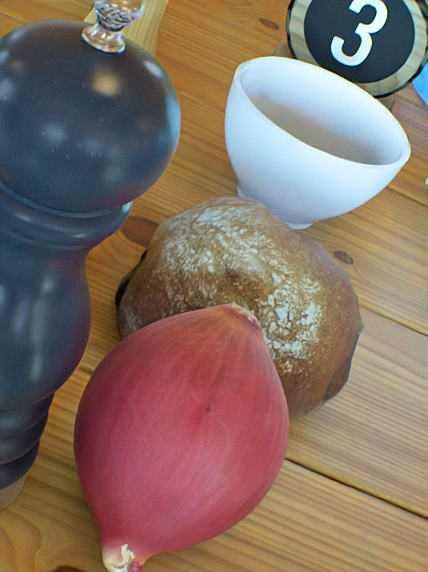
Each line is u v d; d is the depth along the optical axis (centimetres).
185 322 38.8
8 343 33.3
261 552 42.0
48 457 41.6
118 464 36.7
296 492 45.2
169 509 36.7
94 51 30.0
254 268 44.9
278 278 45.0
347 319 47.0
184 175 59.8
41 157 29.4
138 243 53.8
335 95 62.1
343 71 70.3
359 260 60.1
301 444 47.5
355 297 49.3
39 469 41.0
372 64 69.6
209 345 37.8
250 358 38.2
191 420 36.3
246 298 44.5
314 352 45.4
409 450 49.8
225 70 71.2
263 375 38.1
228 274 44.6
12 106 29.2
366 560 43.7
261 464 37.3
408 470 48.8
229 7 79.0
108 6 29.3
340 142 62.4
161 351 37.5
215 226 46.2
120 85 29.7
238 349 38.2
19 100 29.2
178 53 70.6
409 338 56.5
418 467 49.2
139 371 37.2
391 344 55.5
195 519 37.1
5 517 38.7
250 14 79.5
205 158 62.0
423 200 68.2
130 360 37.7
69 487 40.9
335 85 61.9
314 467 46.8
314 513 44.7
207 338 38.1
